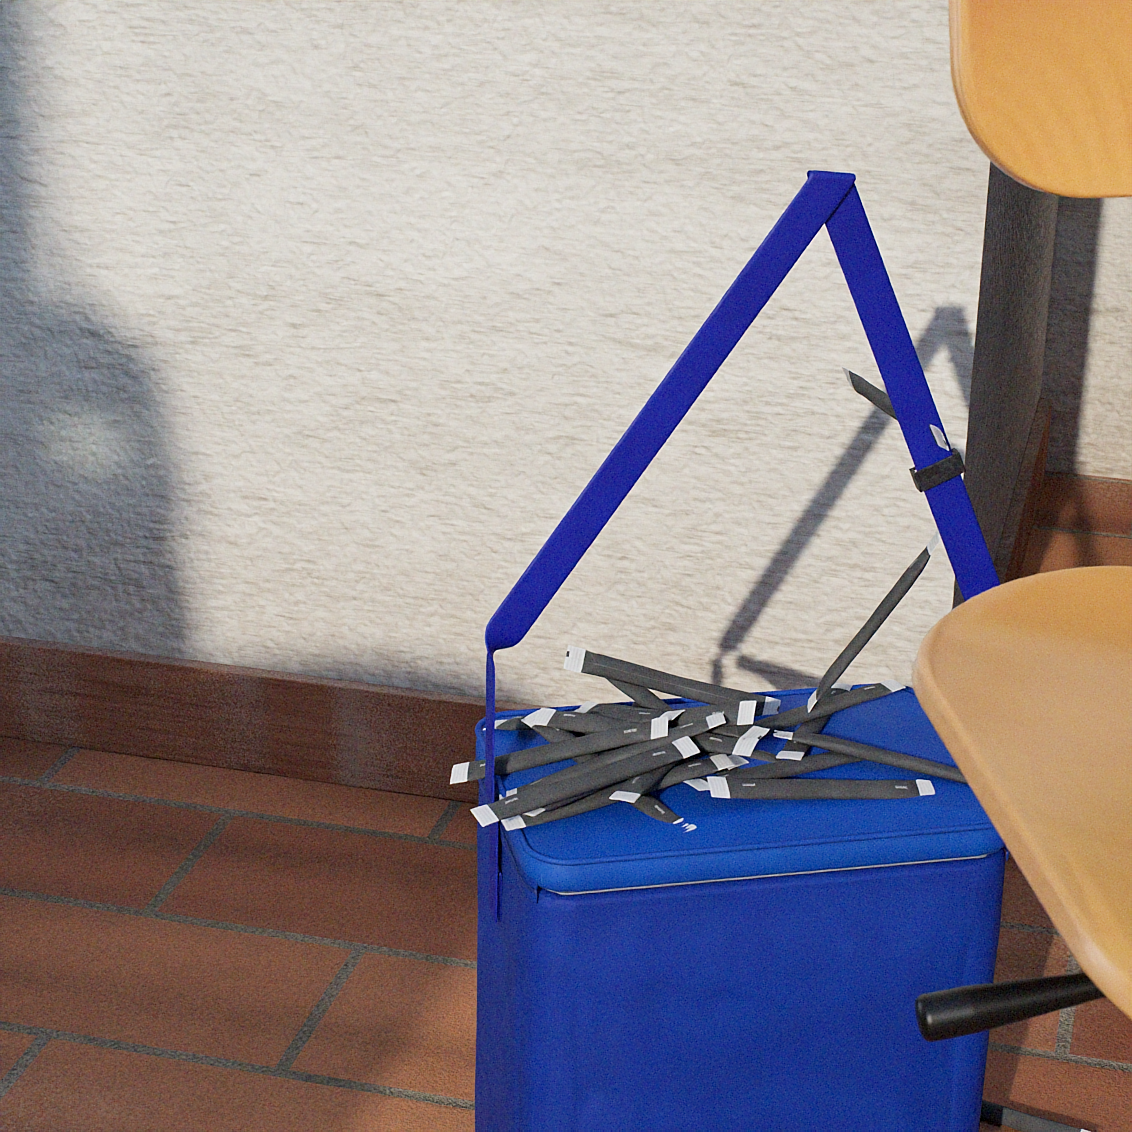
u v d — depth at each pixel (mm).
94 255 1634
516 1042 1172
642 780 1131
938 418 1156
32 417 1690
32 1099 1367
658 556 1609
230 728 1725
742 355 1545
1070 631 879
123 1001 1460
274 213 1591
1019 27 836
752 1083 1172
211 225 1605
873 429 1541
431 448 1622
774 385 1547
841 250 1115
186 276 1623
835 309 1519
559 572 1140
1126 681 847
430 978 1490
